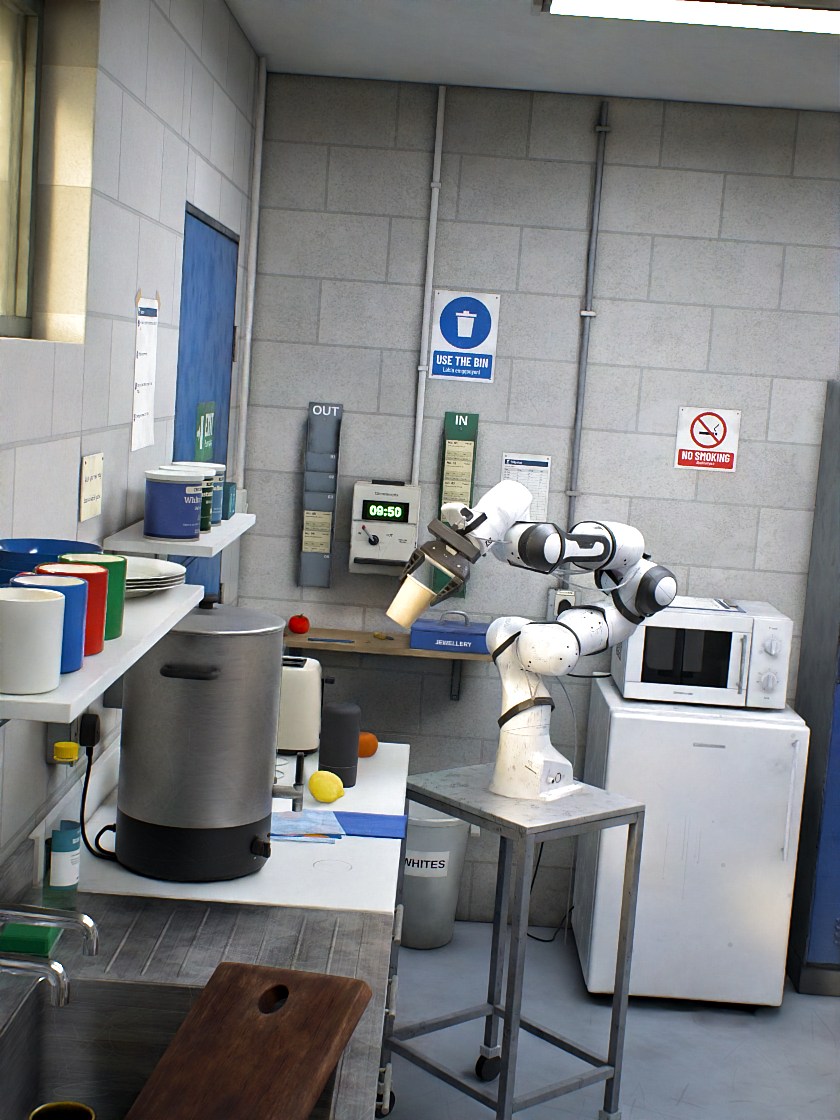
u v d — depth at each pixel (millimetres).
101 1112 2104
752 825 4292
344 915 2399
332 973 2168
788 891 4313
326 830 2803
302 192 4698
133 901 2394
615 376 4751
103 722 2946
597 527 3452
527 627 3425
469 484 4749
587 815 3341
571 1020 4261
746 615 4390
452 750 4902
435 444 4785
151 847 2486
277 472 4803
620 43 3920
